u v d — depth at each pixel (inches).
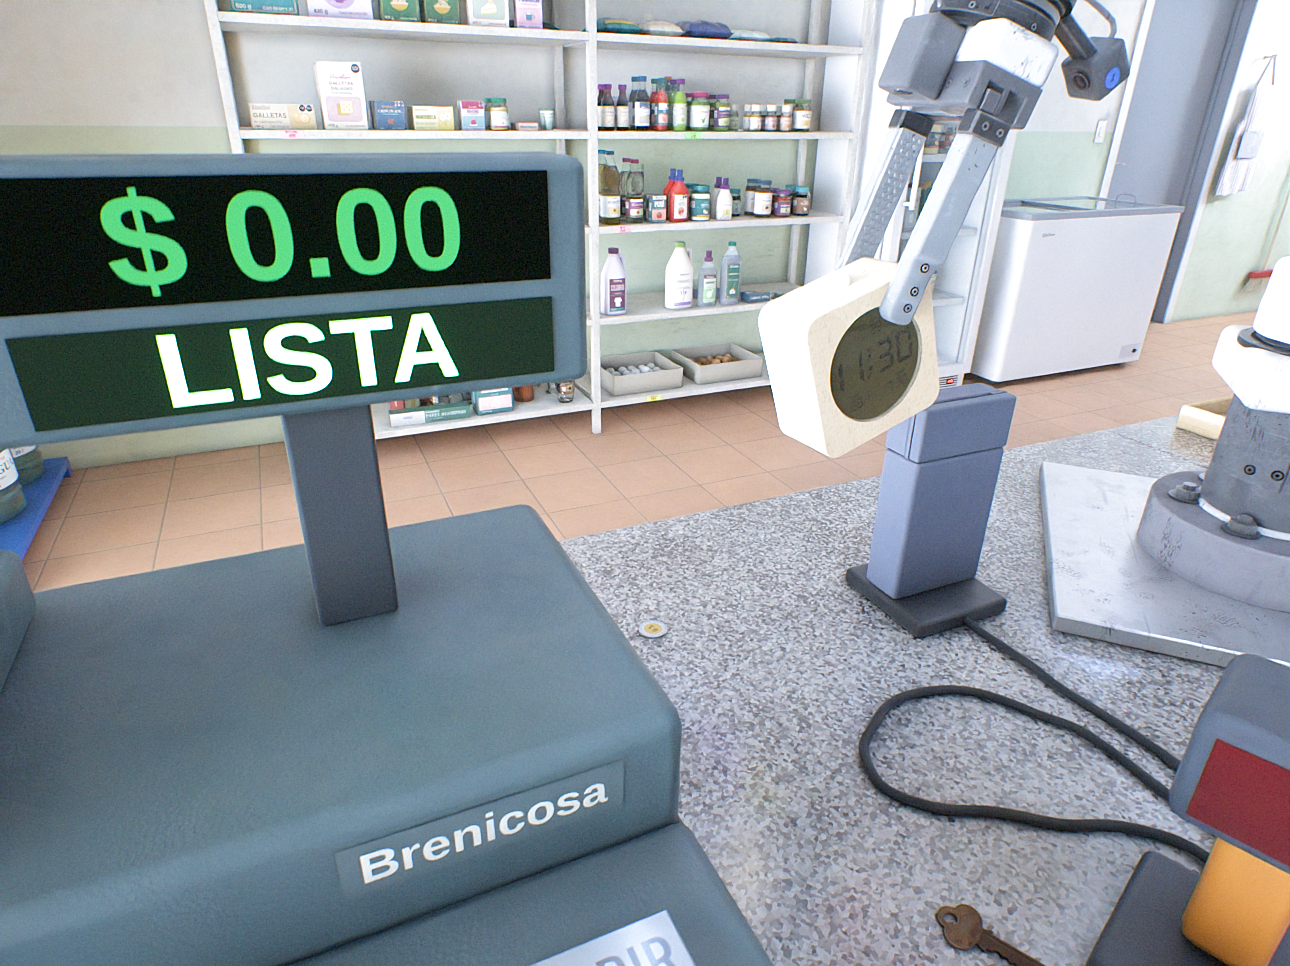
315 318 9.93
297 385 10.16
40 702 10.52
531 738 10.05
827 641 23.03
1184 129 194.15
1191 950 13.98
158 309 9.22
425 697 10.72
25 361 8.85
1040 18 15.26
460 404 125.00
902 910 15.28
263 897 8.78
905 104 17.48
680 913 9.81
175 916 8.40
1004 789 18.07
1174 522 25.35
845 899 15.48
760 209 133.16
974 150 15.68
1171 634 22.53
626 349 149.41
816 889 15.67
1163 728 19.95
